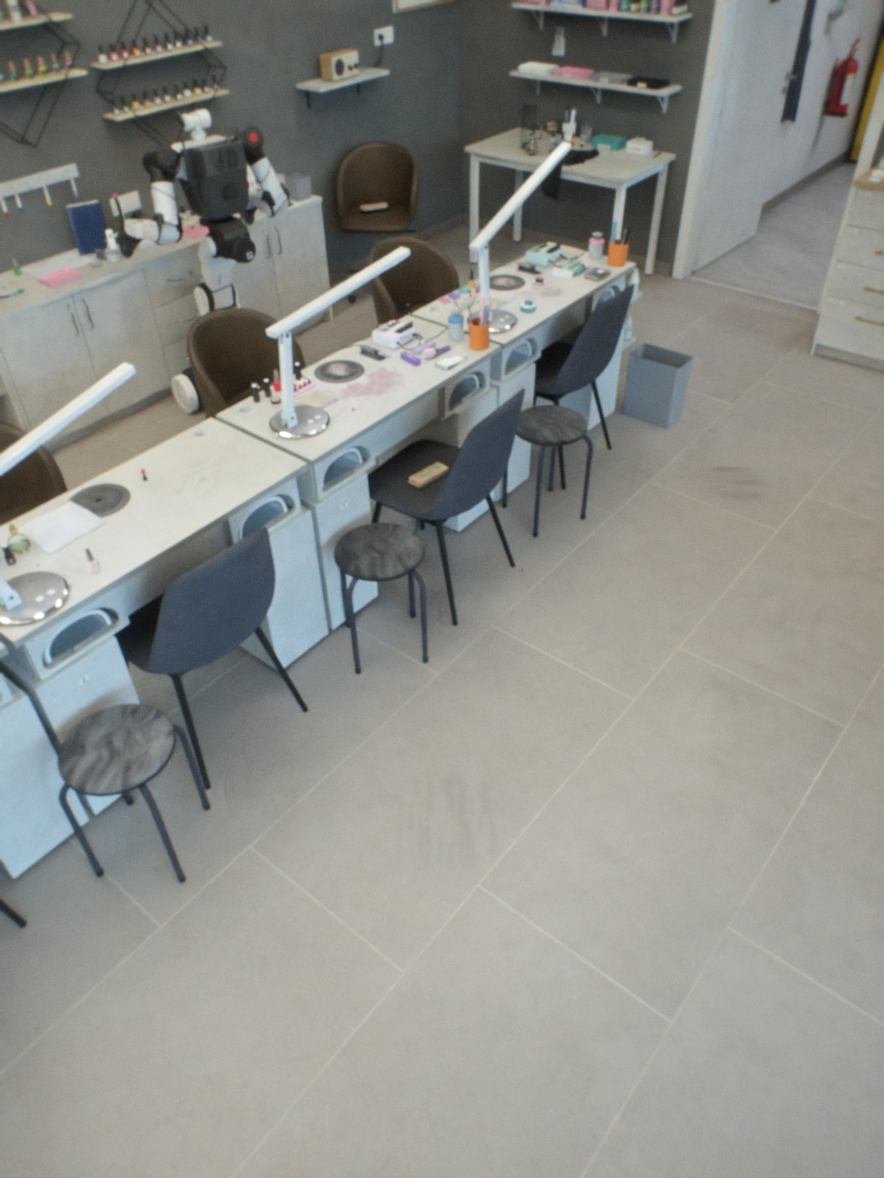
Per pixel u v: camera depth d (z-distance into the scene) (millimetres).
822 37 6325
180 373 4720
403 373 3237
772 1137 2019
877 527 3755
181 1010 2268
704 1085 2106
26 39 3875
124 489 2691
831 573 3531
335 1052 2182
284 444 2876
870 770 2794
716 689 3071
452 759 2864
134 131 4432
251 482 2710
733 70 5174
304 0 4891
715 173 5557
